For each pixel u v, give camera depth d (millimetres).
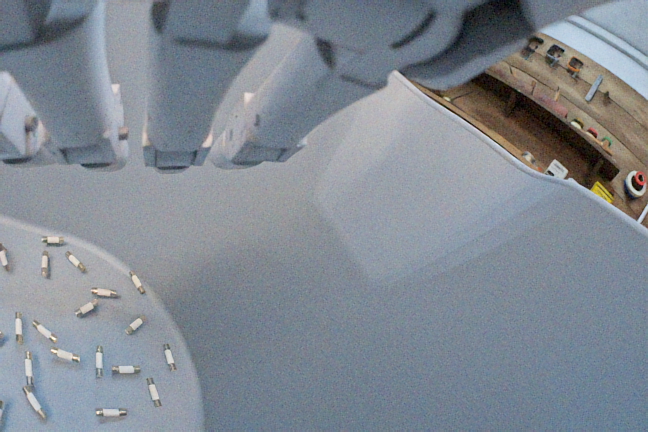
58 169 125
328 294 114
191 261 177
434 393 57
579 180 816
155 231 179
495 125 1131
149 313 183
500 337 53
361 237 115
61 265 139
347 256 115
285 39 132
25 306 91
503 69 1117
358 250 113
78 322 125
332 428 73
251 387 123
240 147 50
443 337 67
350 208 123
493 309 60
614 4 440
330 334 103
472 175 98
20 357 67
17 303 86
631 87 587
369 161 128
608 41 644
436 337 69
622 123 650
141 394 126
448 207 99
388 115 128
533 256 58
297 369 106
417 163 114
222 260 164
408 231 104
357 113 129
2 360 52
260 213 151
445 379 58
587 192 50
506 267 63
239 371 137
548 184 67
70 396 83
